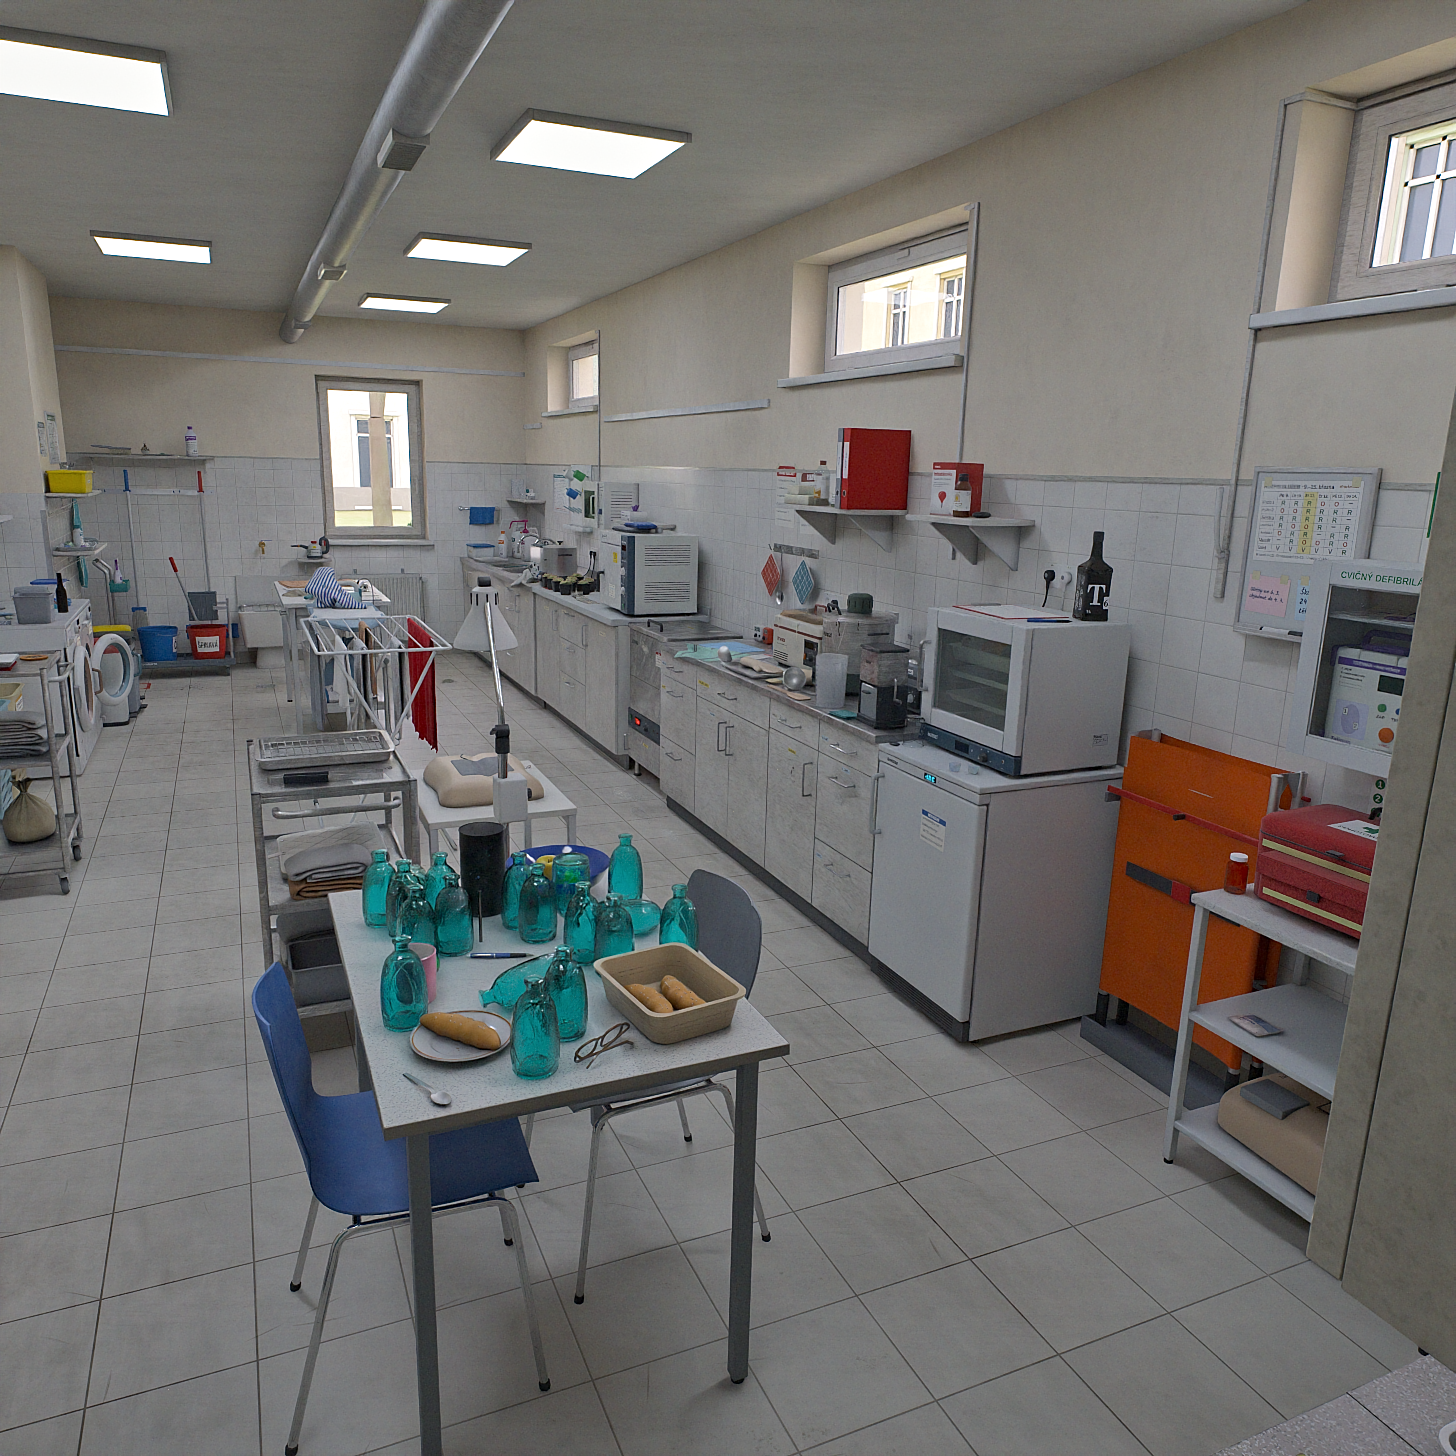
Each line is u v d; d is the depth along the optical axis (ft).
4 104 12.516
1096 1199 8.959
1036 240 12.165
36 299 23.262
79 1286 7.754
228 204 17.201
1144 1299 7.879
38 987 12.070
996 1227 8.596
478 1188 6.591
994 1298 7.854
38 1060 10.622
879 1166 9.316
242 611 29.741
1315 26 8.968
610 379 25.670
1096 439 11.552
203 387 29.503
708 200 16.185
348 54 10.710
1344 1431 3.307
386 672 23.067
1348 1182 1.485
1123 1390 7.088
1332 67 8.860
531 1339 6.916
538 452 31.996
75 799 15.667
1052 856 11.097
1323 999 9.375
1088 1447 6.665
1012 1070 10.872
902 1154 9.488
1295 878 8.252
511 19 9.769
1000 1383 7.119
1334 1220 1.509
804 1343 7.406
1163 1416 6.899
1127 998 11.103
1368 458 8.824
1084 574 10.931
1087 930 11.533
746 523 19.504
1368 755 8.255
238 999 11.913
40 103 12.448
